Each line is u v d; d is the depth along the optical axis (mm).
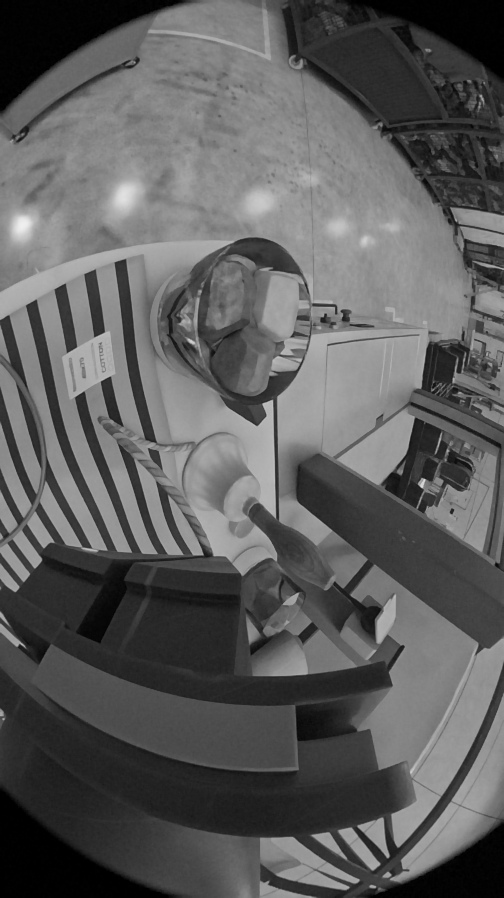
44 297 97
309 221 1145
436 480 9273
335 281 1466
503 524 321
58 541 156
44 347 110
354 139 1000
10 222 274
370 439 744
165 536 237
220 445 235
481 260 3578
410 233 1913
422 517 377
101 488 175
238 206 874
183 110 448
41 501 138
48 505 143
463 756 1699
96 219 537
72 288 109
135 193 580
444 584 290
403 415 911
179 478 230
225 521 294
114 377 155
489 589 232
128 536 207
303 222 1125
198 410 219
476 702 2720
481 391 3719
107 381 152
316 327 474
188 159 621
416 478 1735
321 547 1365
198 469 225
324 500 484
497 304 5213
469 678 3361
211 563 67
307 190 1036
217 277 100
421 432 1329
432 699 532
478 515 7887
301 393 452
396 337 649
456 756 1809
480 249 3142
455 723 2567
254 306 135
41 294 96
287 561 168
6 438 105
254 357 124
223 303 106
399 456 1065
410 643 755
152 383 178
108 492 181
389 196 1485
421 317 2731
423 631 784
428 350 1124
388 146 1203
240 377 130
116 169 470
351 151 1047
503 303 4993
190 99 420
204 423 228
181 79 310
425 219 2066
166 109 404
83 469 160
